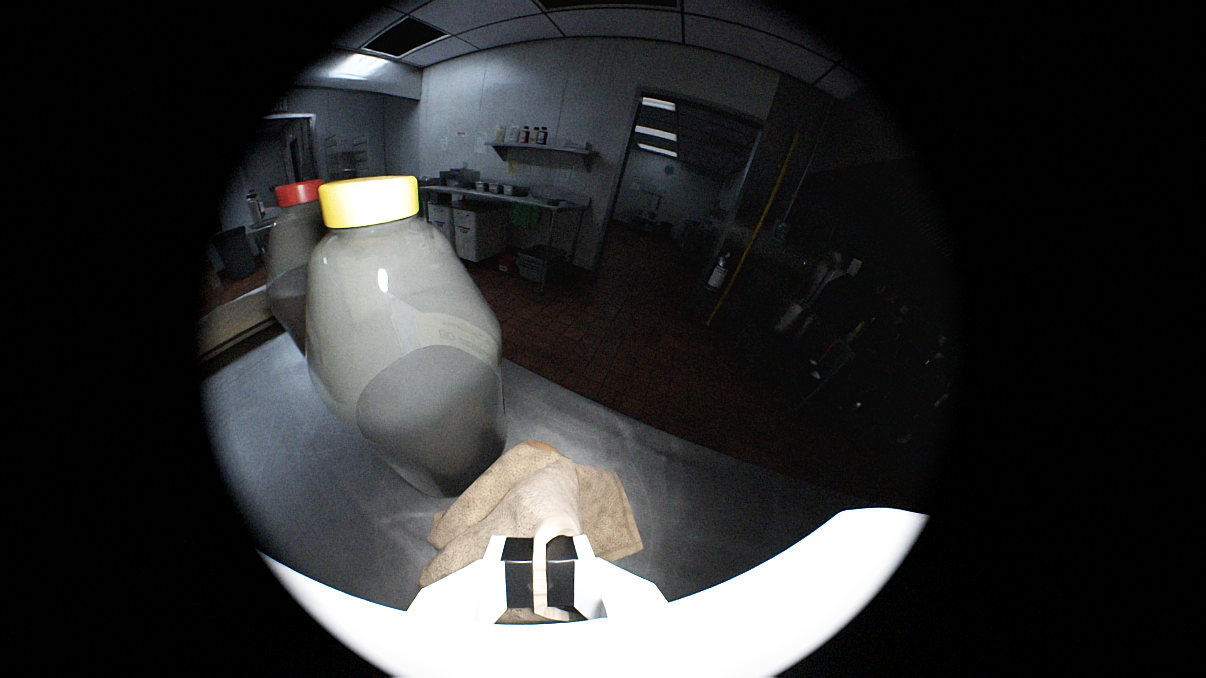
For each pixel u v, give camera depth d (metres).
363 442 0.170
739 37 0.783
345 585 0.075
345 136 2.044
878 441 1.451
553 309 2.137
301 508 0.098
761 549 0.156
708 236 5.371
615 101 1.617
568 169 2.161
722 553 0.156
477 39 1.326
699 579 0.137
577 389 1.444
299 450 0.132
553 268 2.493
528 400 0.270
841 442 1.399
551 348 1.702
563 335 1.856
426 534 0.132
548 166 2.213
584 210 2.362
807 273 1.737
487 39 1.345
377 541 0.112
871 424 1.407
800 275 1.781
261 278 1.444
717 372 1.889
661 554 0.156
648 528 0.175
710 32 0.851
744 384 1.828
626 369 1.688
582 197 2.261
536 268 2.336
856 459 1.243
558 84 1.656
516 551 0.052
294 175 2.759
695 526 0.179
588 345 1.821
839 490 1.006
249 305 0.195
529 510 0.076
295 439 0.137
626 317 2.303
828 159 1.068
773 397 1.758
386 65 1.386
